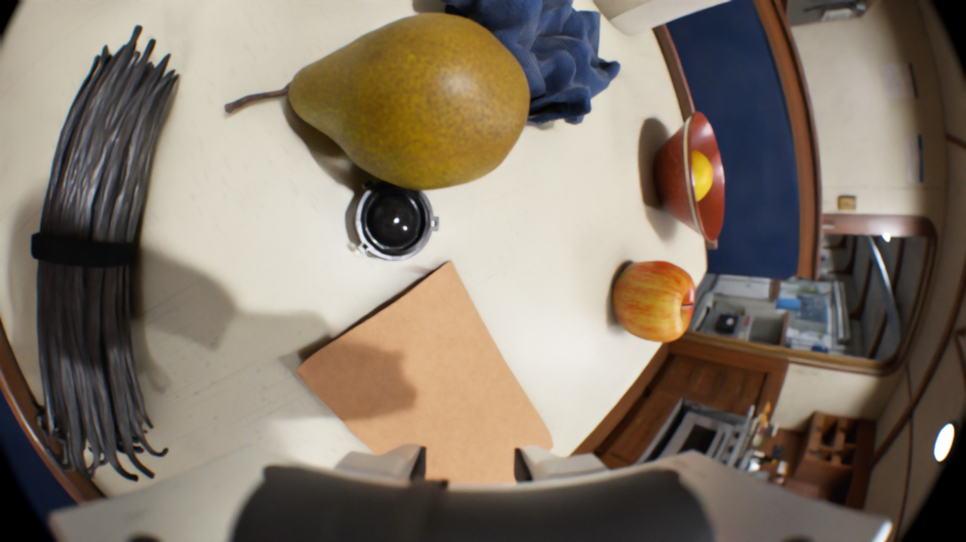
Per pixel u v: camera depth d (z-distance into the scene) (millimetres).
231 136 104
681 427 1413
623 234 264
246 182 111
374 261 146
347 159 136
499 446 182
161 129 83
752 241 657
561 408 229
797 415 1113
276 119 116
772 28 381
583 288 233
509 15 134
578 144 226
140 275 81
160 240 88
